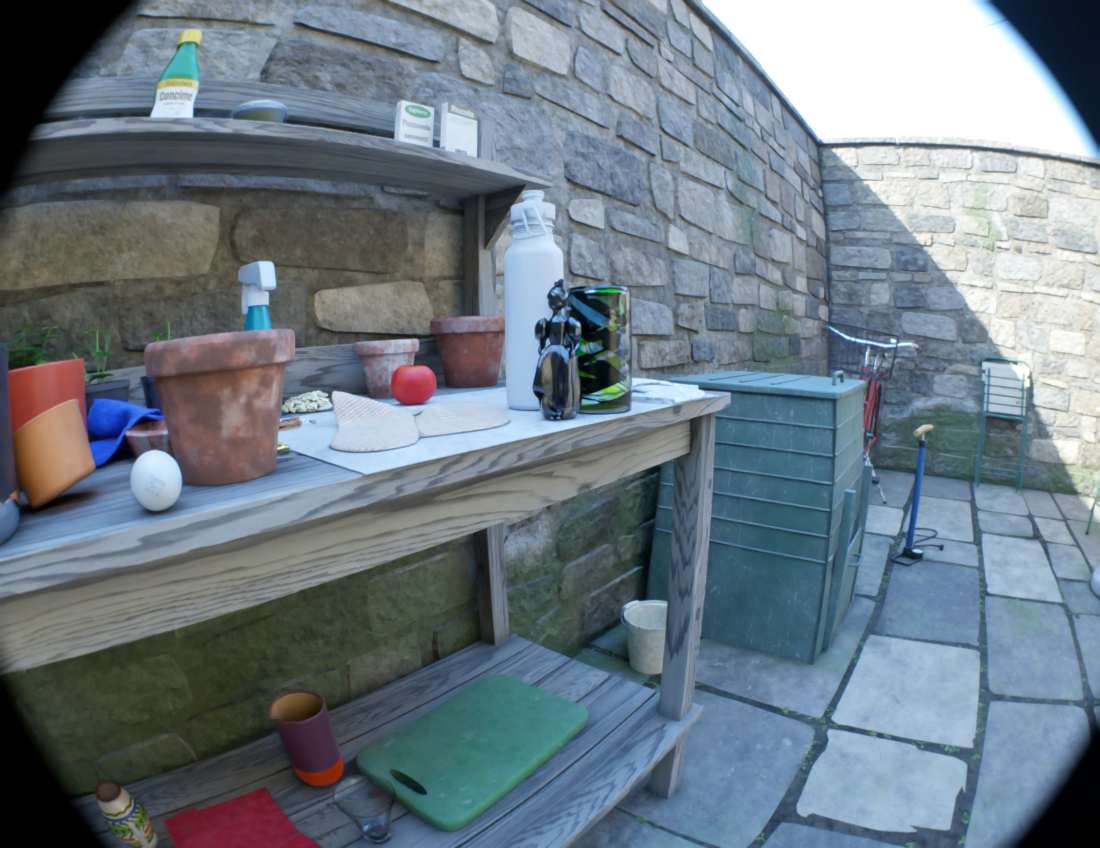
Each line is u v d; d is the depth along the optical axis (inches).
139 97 20.31
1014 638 51.88
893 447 143.77
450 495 19.83
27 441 9.28
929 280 128.23
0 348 7.47
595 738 36.31
